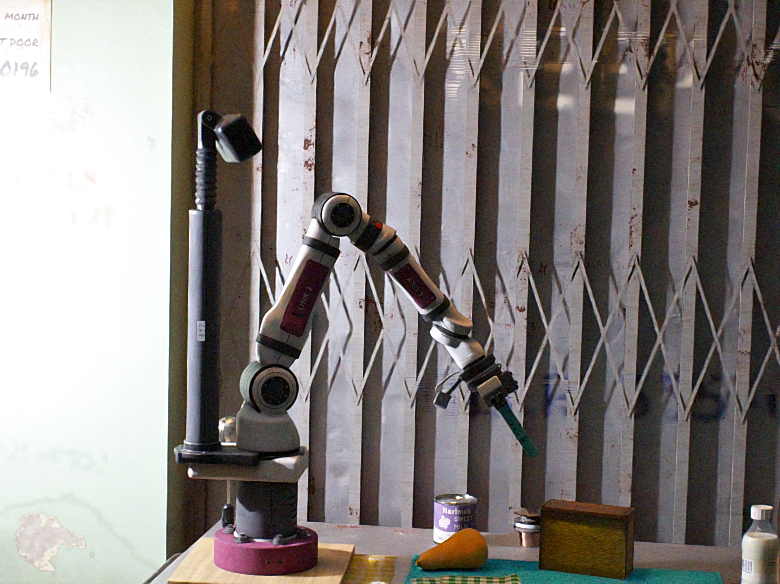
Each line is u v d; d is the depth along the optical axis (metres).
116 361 2.807
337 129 2.852
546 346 2.827
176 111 2.783
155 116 2.757
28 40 2.778
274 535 2.353
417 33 2.791
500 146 2.809
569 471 2.816
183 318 2.883
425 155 2.831
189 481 2.953
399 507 2.895
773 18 2.717
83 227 2.795
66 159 2.789
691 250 2.749
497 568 2.447
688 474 2.807
